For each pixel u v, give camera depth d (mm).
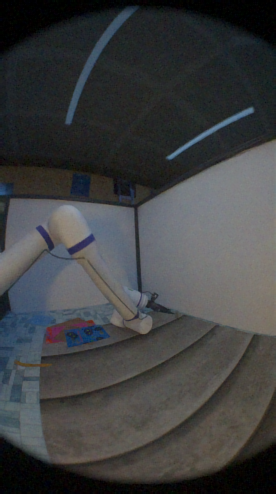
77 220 401
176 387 275
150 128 2134
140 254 1386
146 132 2245
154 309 744
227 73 663
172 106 1569
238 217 583
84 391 246
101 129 2039
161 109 1653
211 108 1472
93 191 2971
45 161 2561
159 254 1130
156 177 4148
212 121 1780
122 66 781
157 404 214
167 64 751
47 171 2327
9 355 278
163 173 3910
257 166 455
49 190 2370
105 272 482
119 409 195
